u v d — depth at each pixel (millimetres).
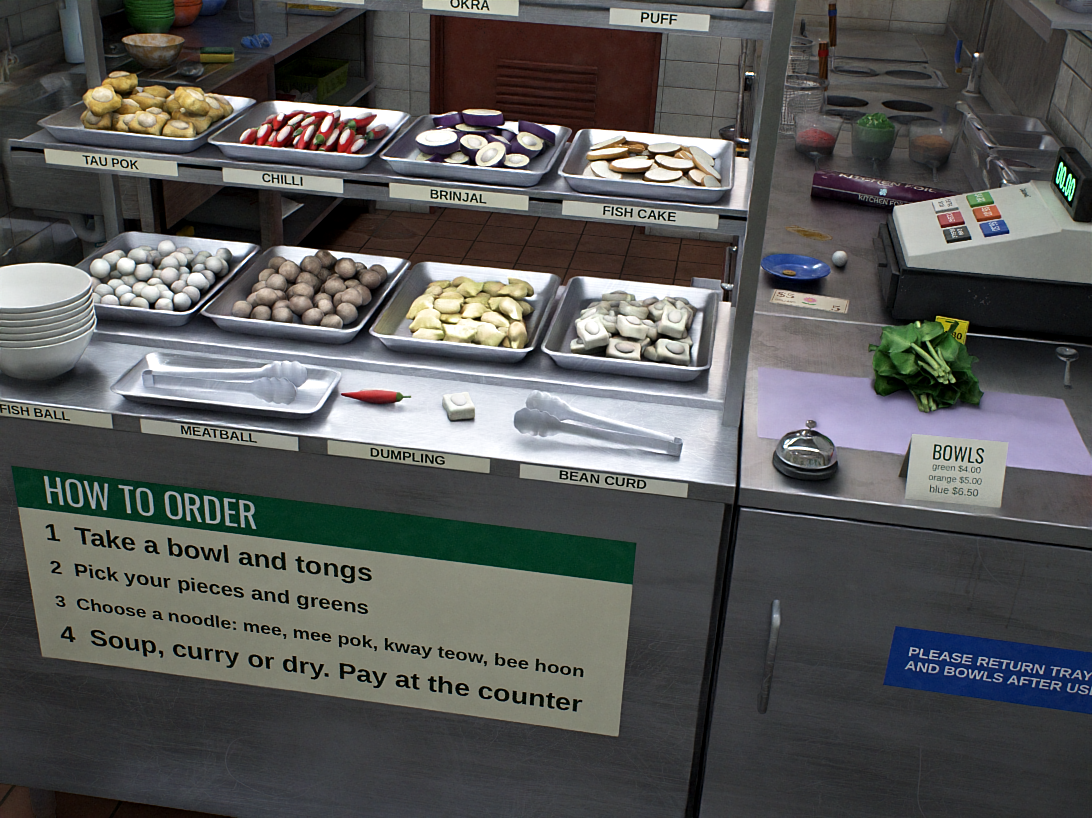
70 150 1905
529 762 1919
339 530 1783
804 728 1811
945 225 2211
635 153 2038
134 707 1994
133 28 3929
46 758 2073
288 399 1778
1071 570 1633
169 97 2039
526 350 1876
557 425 1732
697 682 1804
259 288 2053
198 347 1930
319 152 1862
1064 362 2051
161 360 1872
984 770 1794
